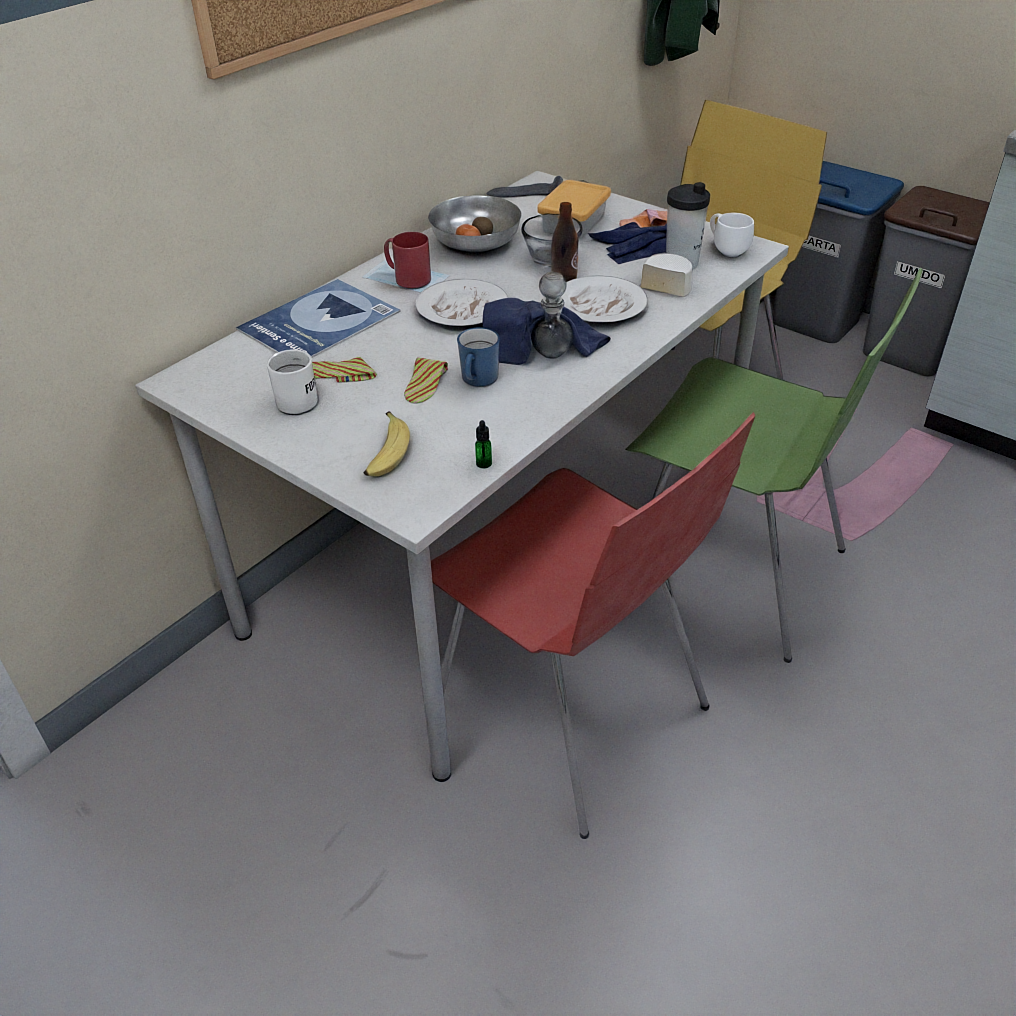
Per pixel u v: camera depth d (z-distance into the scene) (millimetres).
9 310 1724
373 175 2278
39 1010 1784
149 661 2325
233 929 1891
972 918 1884
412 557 1697
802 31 3191
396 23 2150
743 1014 1760
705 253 2339
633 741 2198
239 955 1853
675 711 2257
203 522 2189
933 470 2885
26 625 2020
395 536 1633
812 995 1782
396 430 1772
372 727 2237
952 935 1860
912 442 2986
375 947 1860
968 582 2547
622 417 3108
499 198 2423
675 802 2081
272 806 2089
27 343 1775
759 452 2241
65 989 1811
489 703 2282
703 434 2286
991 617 2456
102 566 2114
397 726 2238
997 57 2884
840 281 3250
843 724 2223
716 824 2041
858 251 3163
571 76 2713
